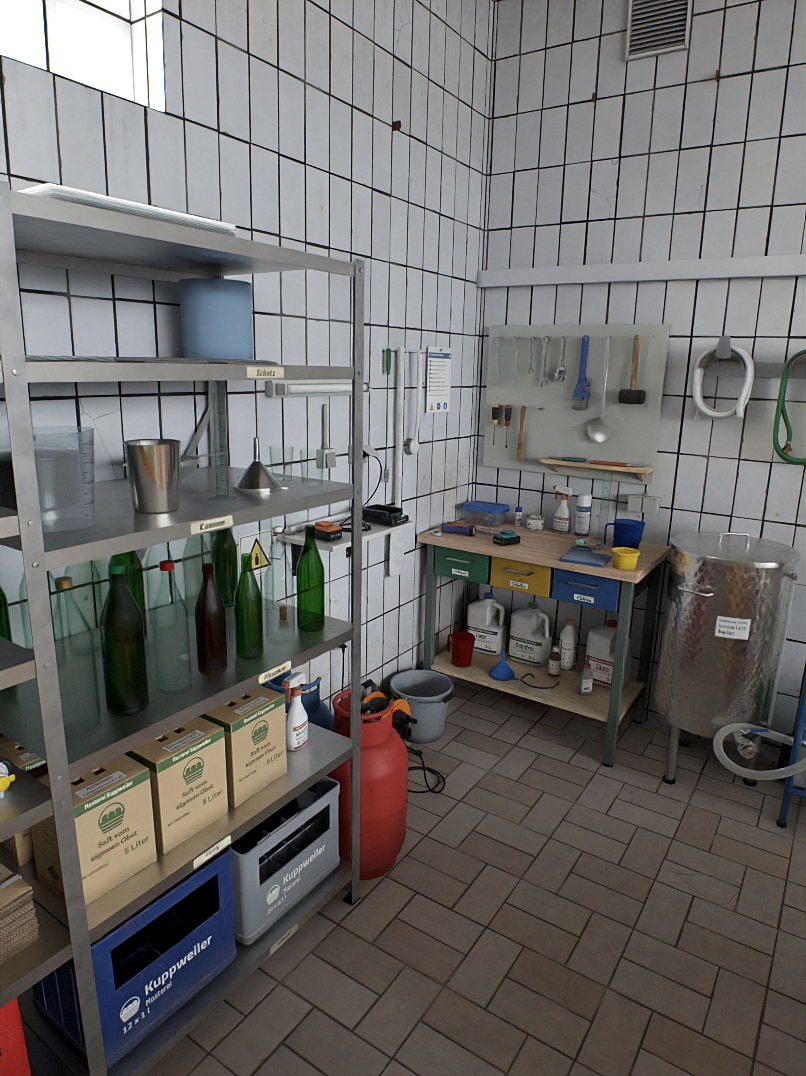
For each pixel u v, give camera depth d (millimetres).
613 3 2802
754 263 2650
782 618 2552
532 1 2980
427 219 2898
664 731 3198
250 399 2221
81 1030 1457
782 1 2482
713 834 2481
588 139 2962
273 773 1802
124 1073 1454
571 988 1842
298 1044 1667
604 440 3109
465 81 2980
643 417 3026
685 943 1995
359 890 2180
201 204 1948
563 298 3156
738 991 1836
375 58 2467
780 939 2011
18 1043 1314
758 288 2710
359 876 2220
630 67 2814
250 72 2017
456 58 2896
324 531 2341
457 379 3313
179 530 1353
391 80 2561
